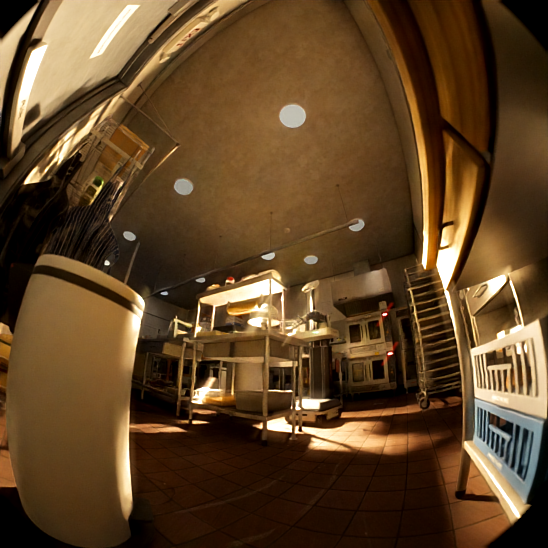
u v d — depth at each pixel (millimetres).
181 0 410
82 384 257
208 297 2226
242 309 2102
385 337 3756
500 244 308
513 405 147
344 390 4278
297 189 3493
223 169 3137
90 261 752
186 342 2179
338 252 5130
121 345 378
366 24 988
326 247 4963
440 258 548
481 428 260
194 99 2080
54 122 489
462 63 91
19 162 373
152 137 2496
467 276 451
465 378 415
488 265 392
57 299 274
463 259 404
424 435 893
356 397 4063
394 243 4688
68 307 285
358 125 2362
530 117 74
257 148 2812
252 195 3636
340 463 805
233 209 3943
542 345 106
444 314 1903
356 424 1658
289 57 1636
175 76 1751
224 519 340
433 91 190
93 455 205
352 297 4312
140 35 529
